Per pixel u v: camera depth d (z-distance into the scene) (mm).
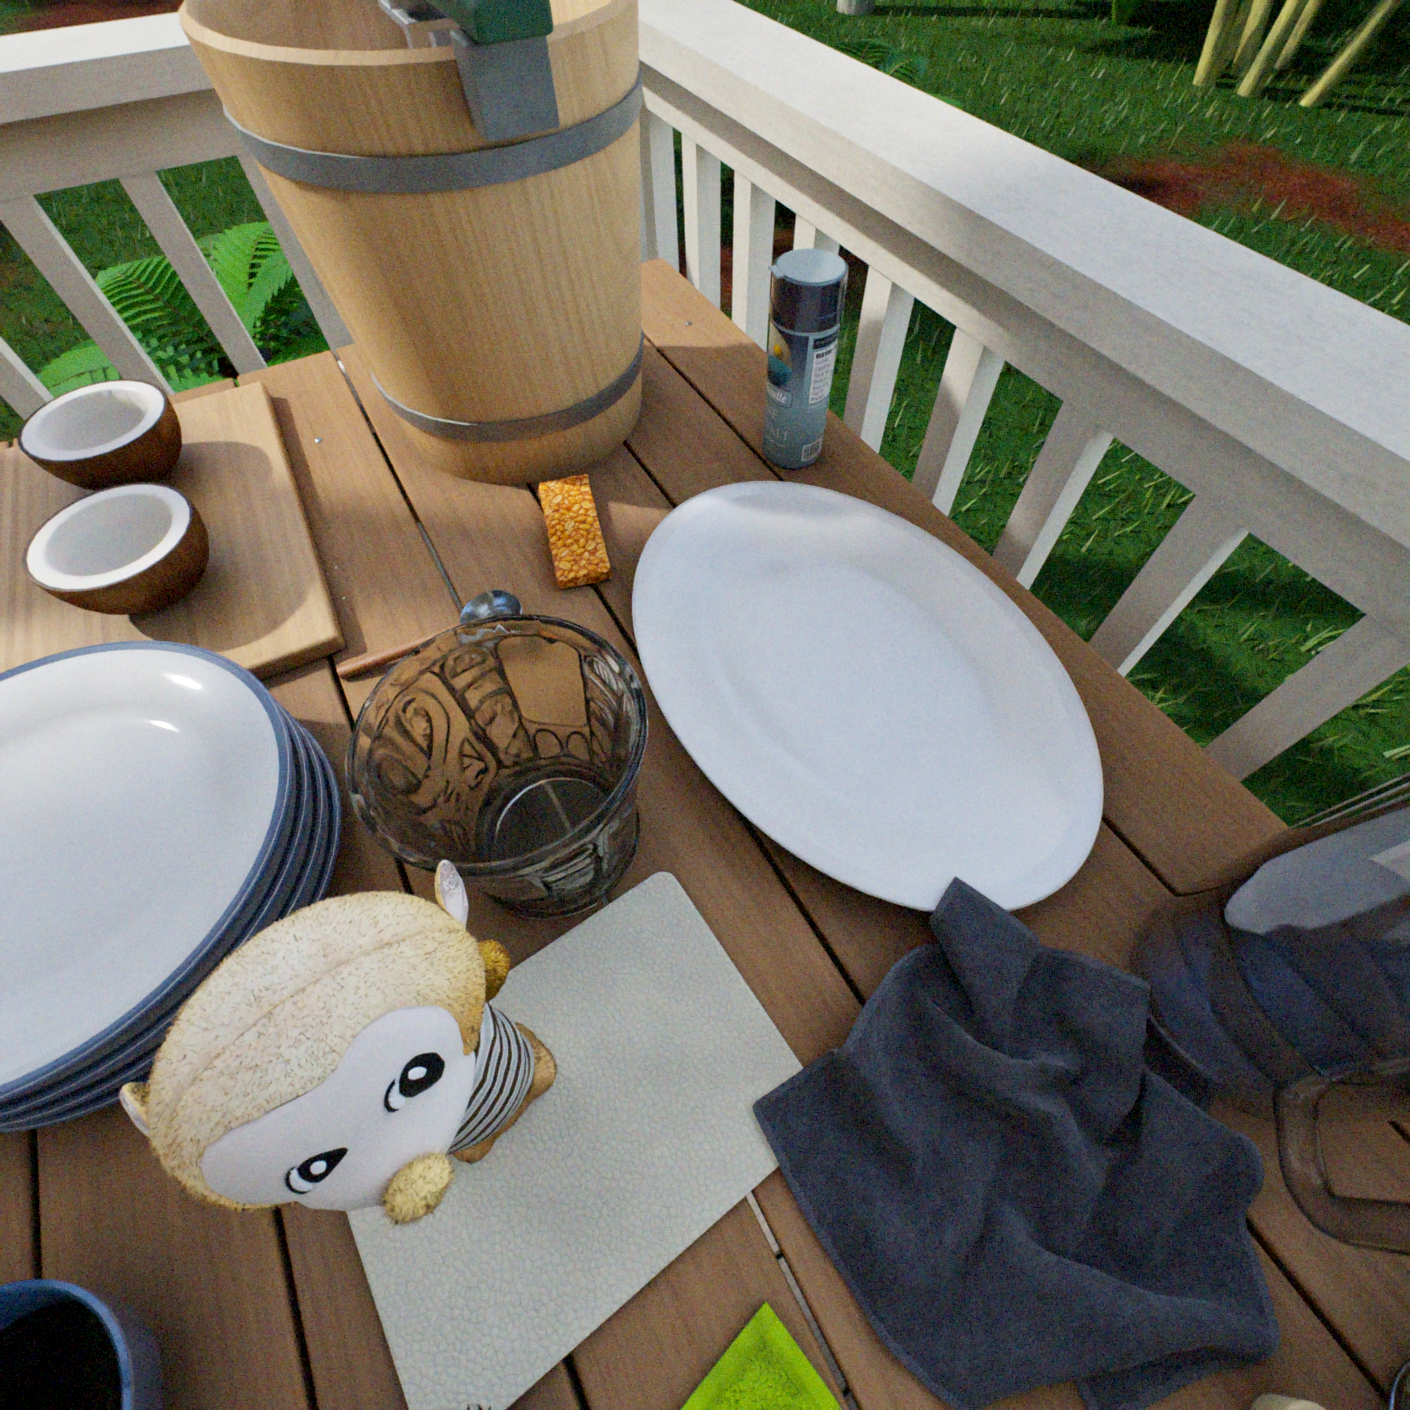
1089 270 446
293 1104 170
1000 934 380
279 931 194
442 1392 299
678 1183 340
